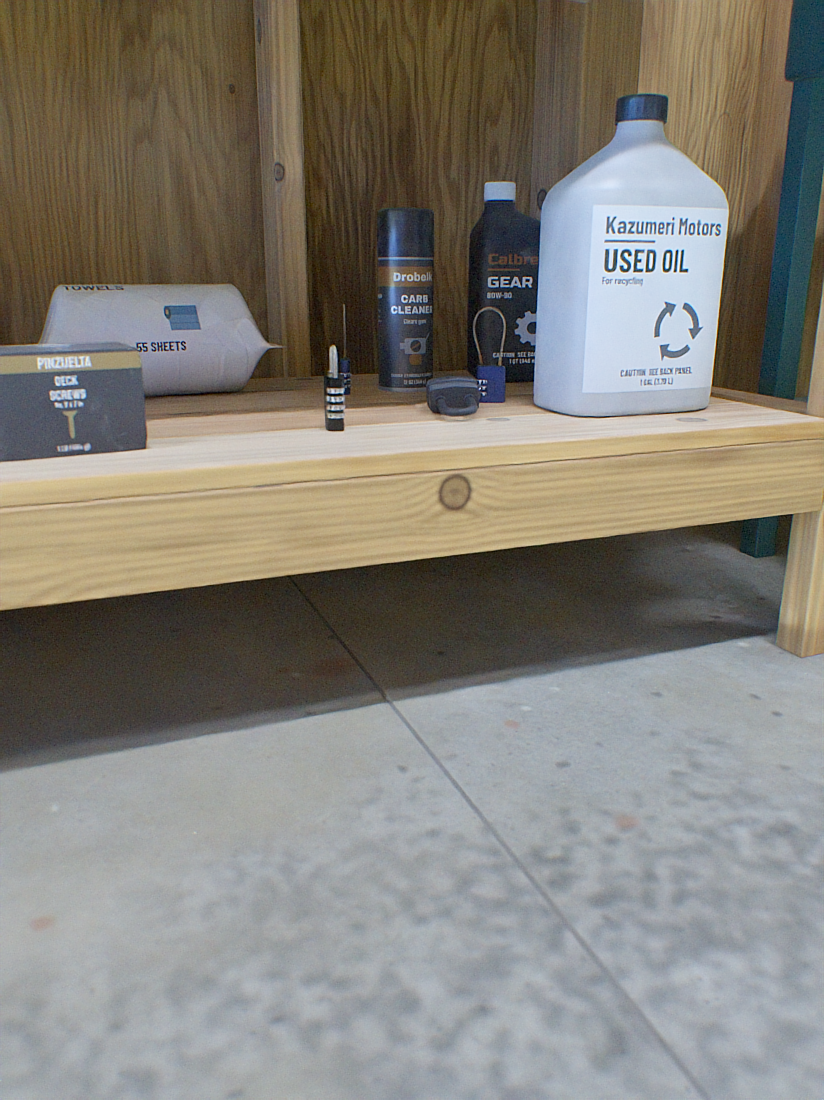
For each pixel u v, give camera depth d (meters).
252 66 1.158
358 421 0.822
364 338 1.314
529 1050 0.453
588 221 0.793
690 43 1.377
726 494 0.814
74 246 1.139
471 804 0.660
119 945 0.523
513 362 1.094
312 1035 0.461
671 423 0.815
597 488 0.760
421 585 1.121
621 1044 0.456
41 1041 0.458
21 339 1.145
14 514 0.592
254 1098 0.426
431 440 0.731
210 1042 0.457
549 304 0.854
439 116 1.265
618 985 0.493
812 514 0.877
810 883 0.577
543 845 0.615
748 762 0.719
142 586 0.637
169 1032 0.463
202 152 1.164
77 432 0.660
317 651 0.925
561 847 0.613
